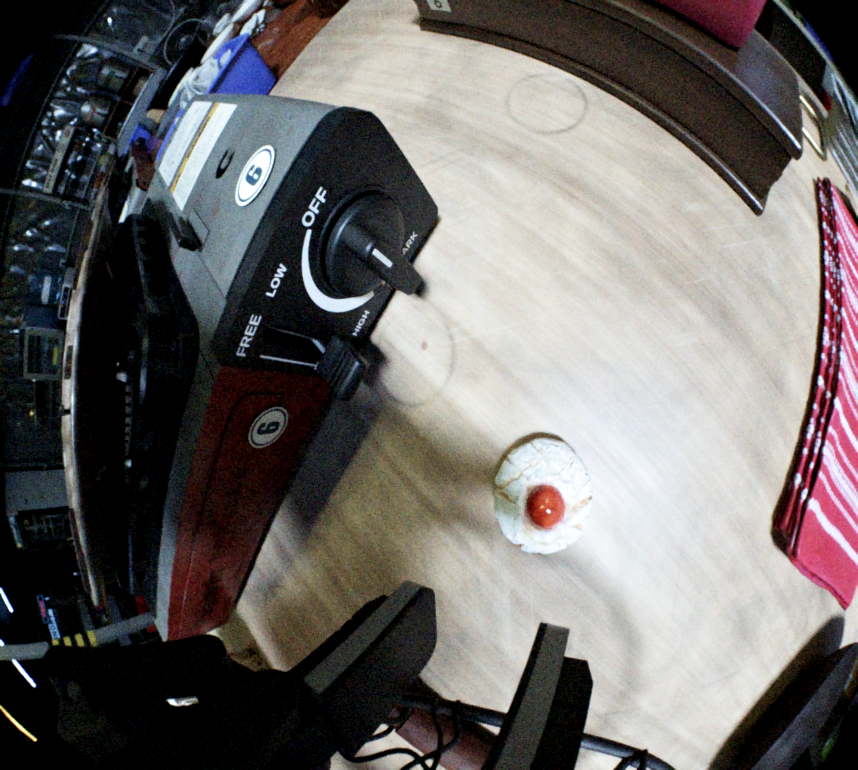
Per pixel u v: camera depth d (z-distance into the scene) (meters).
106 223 0.096
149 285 0.127
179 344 0.118
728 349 0.105
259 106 0.101
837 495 0.055
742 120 0.059
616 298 0.129
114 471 0.112
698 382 0.112
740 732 0.065
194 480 0.119
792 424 0.085
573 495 0.116
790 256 0.080
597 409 0.133
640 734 0.107
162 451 0.125
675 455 0.117
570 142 0.134
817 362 0.074
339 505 0.187
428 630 0.069
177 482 0.121
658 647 0.112
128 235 0.169
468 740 0.134
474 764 0.122
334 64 0.207
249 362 0.112
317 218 0.099
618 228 0.127
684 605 0.109
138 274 0.119
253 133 0.100
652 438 0.122
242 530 0.173
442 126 0.164
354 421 0.183
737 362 0.103
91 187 1.203
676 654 0.107
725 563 0.101
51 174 0.663
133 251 0.130
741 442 0.101
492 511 0.151
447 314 0.162
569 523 0.116
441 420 0.162
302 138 0.086
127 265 0.172
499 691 0.145
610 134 0.125
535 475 0.121
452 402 0.160
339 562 0.188
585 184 0.133
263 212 0.091
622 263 0.127
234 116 0.111
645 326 0.123
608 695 0.120
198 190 0.118
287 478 0.206
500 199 0.151
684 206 0.111
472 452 0.156
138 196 0.291
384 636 0.054
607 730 0.117
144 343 0.104
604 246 0.130
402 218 0.124
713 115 0.074
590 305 0.134
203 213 0.112
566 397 0.138
